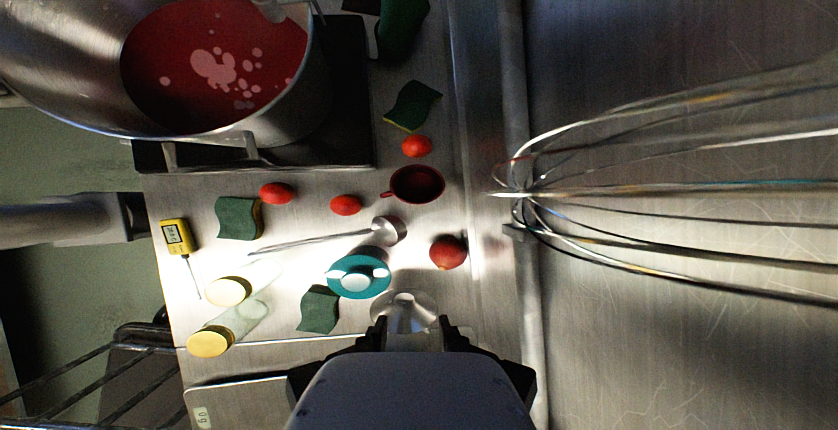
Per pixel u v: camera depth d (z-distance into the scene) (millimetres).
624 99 116
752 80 74
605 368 148
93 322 1352
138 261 1334
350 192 460
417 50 443
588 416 169
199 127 307
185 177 445
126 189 1301
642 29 104
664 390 112
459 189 445
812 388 69
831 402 66
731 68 78
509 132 199
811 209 66
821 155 63
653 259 111
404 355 136
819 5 61
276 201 414
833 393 65
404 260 474
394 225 399
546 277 203
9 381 1167
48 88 232
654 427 120
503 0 188
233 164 375
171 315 465
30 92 217
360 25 370
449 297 484
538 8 174
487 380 112
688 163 93
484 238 365
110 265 1330
